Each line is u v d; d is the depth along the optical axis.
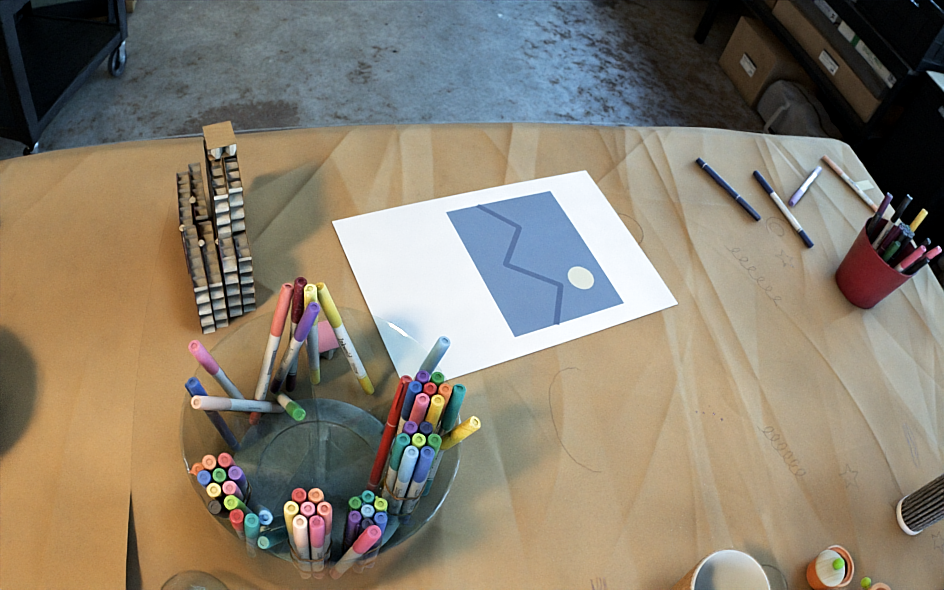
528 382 0.862
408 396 0.603
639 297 0.982
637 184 1.130
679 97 2.969
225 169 0.734
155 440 0.709
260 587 0.646
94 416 0.705
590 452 0.822
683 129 1.279
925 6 1.972
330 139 1.040
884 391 0.988
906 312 1.116
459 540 0.725
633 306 0.969
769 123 2.935
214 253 0.770
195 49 2.492
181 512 0.671
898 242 0.958
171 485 0.685
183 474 0.696
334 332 0.696
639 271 1.011
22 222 0.828
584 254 1.006
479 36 2.901
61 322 0.760
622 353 0.919
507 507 0.760
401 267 0.923
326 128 1.078
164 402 0.738
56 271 0.799
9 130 1.810
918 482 0.895
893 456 0.915
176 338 0.789
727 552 0.660
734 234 1.115
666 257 1.044
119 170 0.919
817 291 1.084
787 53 2.912
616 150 1.171
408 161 1.045
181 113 2.265
